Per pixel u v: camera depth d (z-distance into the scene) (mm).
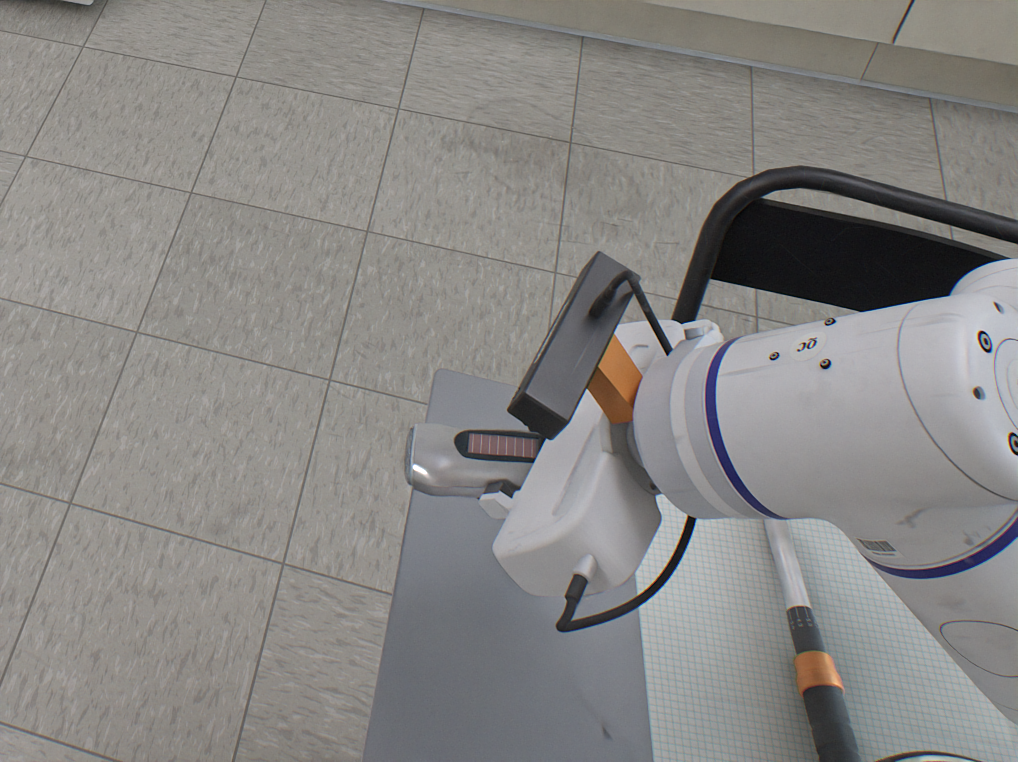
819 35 2407
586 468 806
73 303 2123
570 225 2217
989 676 697
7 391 2004
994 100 2385
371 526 1831
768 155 2323
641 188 2274
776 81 2460
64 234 2228
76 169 2337
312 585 1771
